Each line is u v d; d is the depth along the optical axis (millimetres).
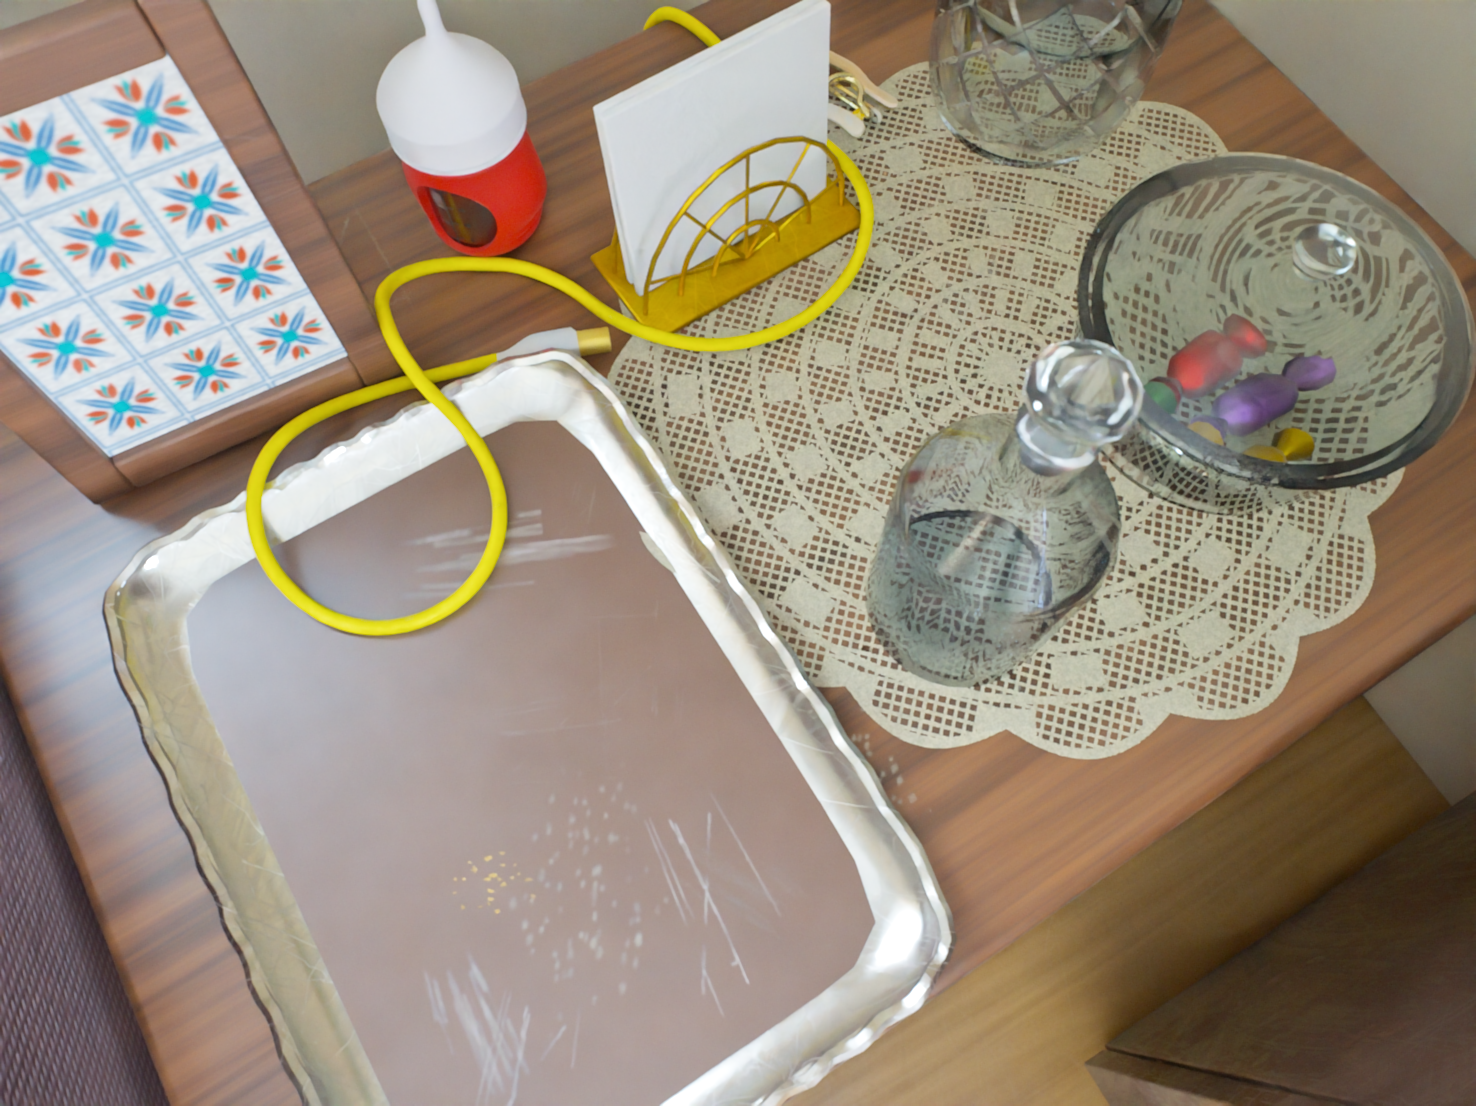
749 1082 367
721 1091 368
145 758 415
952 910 397
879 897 394
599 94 535
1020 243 504
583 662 425
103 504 453
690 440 466
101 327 394
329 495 446
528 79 865
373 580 437
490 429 461
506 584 437
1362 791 891
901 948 384
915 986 370
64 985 379
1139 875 865
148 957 389
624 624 431
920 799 412
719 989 382
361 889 394
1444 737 856
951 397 475
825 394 474
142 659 417
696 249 484
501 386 460
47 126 334
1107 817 410
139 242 377
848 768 399
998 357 482
